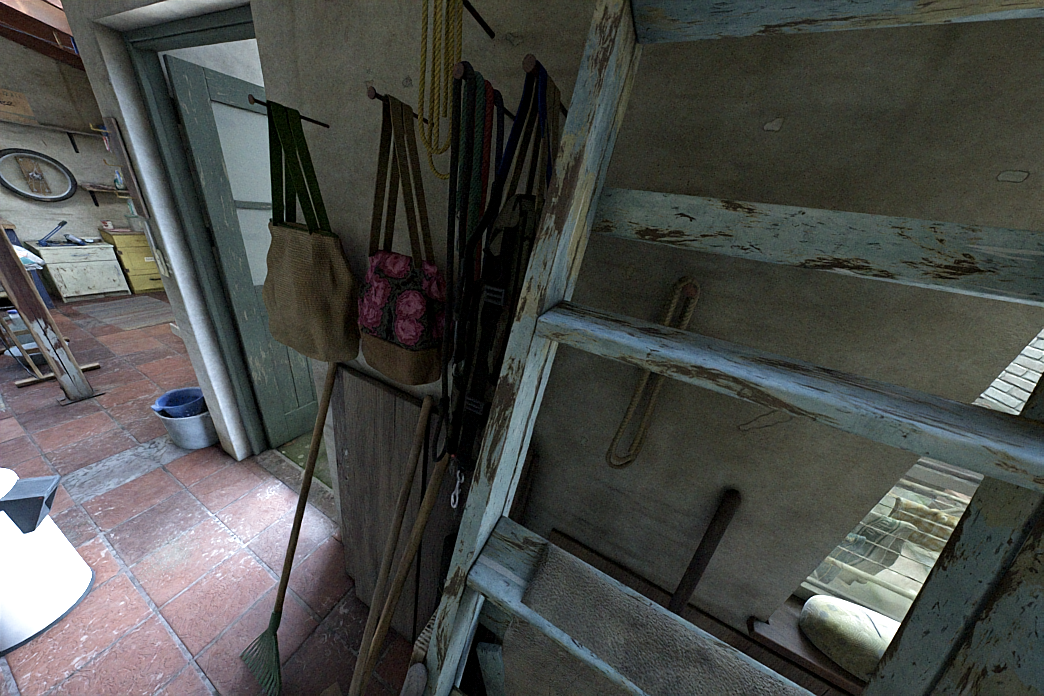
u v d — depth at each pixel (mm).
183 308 1450
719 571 604
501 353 420
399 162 504
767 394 214
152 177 1229
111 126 1147
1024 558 219
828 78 341
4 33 2689
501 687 438
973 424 194
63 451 1761
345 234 778
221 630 1170
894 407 202
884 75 323
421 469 865
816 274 398
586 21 421
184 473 1736
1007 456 171
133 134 1157
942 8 213
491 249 392
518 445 364
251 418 1820
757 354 262
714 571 609
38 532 1064
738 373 220
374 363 692
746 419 492
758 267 423
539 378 360
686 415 534
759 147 384
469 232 455
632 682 263
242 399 1734
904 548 1908
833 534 489
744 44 361
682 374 235
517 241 388
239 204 1438
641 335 267
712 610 641
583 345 265
